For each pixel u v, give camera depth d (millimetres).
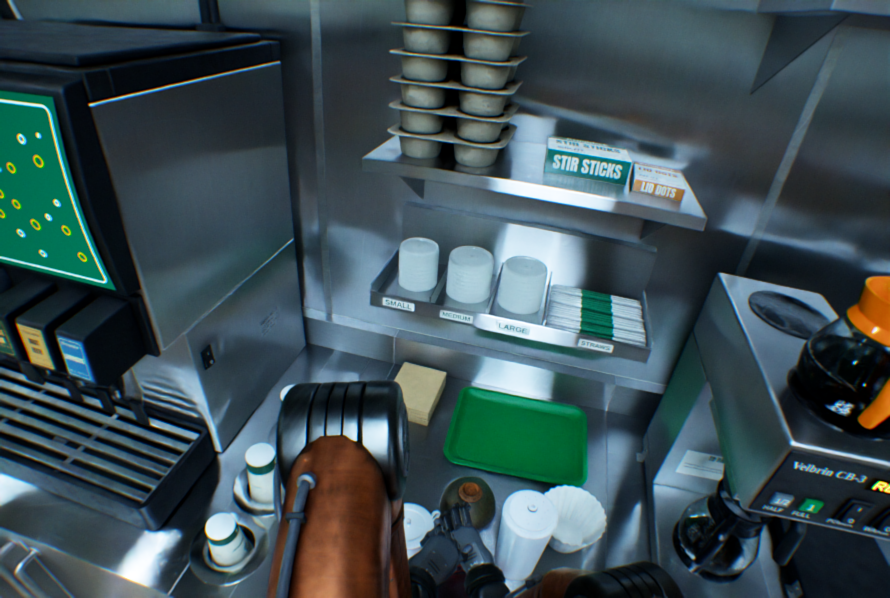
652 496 1044
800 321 805
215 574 855
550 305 1059
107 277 709
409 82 768
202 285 914
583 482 1094
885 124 830
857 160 874
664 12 830
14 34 754
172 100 730
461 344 1357
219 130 862
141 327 800
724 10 803
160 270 792
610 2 843
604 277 1122
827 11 568
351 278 1338
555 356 1314
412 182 1037
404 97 811
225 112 865
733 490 695
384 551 301
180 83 739
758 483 618
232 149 913
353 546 277
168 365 958
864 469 553
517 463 1149
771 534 1018
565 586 483
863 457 551
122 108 641
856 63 792
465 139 826
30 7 1115
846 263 984
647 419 1306
